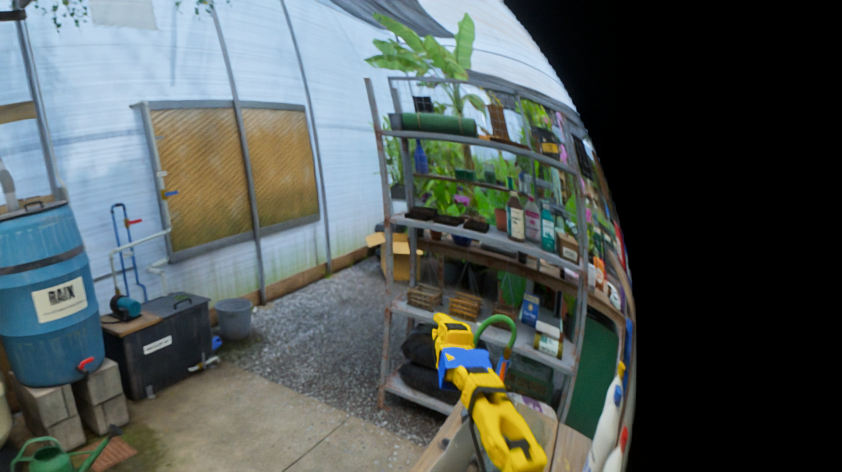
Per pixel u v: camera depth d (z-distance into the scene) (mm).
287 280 3844
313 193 3773
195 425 2338
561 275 1045
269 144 3343
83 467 2025
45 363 2148
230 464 1986
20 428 2664
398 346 2573
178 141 2916
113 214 2715
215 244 3304
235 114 3080
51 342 2098
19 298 2012
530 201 999
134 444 2298
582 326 768
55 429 2271
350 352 2659
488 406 304
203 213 3189
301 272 3925
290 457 1919
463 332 401
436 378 1710
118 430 1980
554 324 1695
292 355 2807
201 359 2851
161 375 2720
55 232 1958
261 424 2209
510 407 287
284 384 2512
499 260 1424
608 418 203
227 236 3353
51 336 2084
